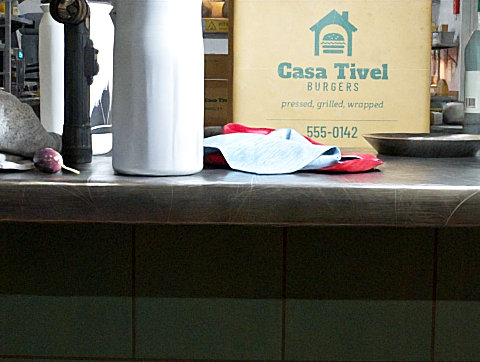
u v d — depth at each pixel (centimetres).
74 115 94.2
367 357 106.1
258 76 130.9
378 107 132.0
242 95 130.9
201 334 106.2
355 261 105.3
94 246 105.6
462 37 1111.7
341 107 131.8
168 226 105.3
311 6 130.5
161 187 79.8
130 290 105.9
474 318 105.7
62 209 80.1
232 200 79.8
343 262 105.4
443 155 106.7
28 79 759.0
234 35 130.5
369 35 131.2
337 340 106.0
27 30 805.9
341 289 105.6
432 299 105.6
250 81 130.9
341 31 131.0
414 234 105.0
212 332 106.1
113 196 79.9
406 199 79.6
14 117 86.8
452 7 1169.9
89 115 95.1
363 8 130.9
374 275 105.4
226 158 90.0
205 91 296.6
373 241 105.1
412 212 79.7
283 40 130.7
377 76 131.7
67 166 92.0
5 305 106.2
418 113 132.3
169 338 106.3
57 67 102.7
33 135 87.9
